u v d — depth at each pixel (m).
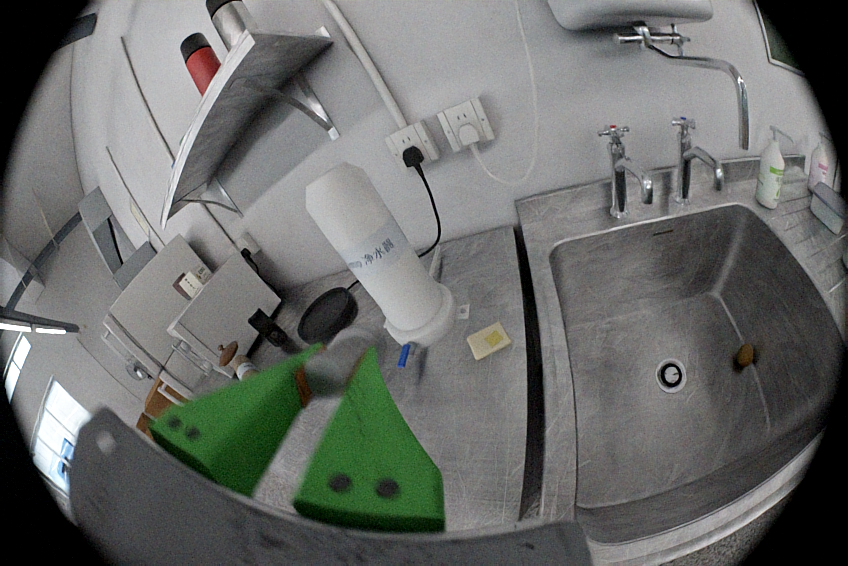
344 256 0.309
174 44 0.239
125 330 0.477
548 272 0.382
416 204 0.573
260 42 0.189
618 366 0.418
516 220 0.542
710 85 0.143
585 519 0.169
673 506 0.092
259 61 0.236
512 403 0.256
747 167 0.174
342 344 0.105
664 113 0.256
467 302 0.422
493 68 0.328
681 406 0.260
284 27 0.289
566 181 0.444
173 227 0.894
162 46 0.223
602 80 0.275
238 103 0.321
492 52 0.306
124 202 0.881
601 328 0.509
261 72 0.274
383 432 0.050
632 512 0.142
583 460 0.320
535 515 0.573
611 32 0.197
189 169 0.394
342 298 0.605
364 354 0.101
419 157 0.433
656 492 0.176
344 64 0.360
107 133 0.436
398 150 0.452
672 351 0.350
